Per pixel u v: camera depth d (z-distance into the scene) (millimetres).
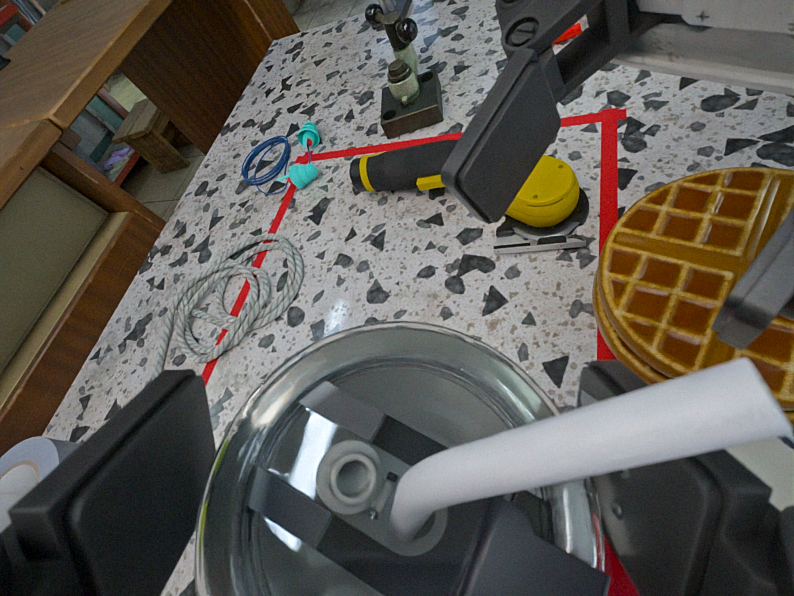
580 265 347
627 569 73
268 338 440
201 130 1408
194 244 581
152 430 69
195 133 1430
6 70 906
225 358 449
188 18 1036
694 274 274
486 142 107
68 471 57
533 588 75
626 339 275
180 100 1303
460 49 570
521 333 338
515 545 79
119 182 2329
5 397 608
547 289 348
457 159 109
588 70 124
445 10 637
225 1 972
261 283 487
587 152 402
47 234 685
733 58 115
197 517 84
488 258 385
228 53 1101
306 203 530
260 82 761
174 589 342
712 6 102
